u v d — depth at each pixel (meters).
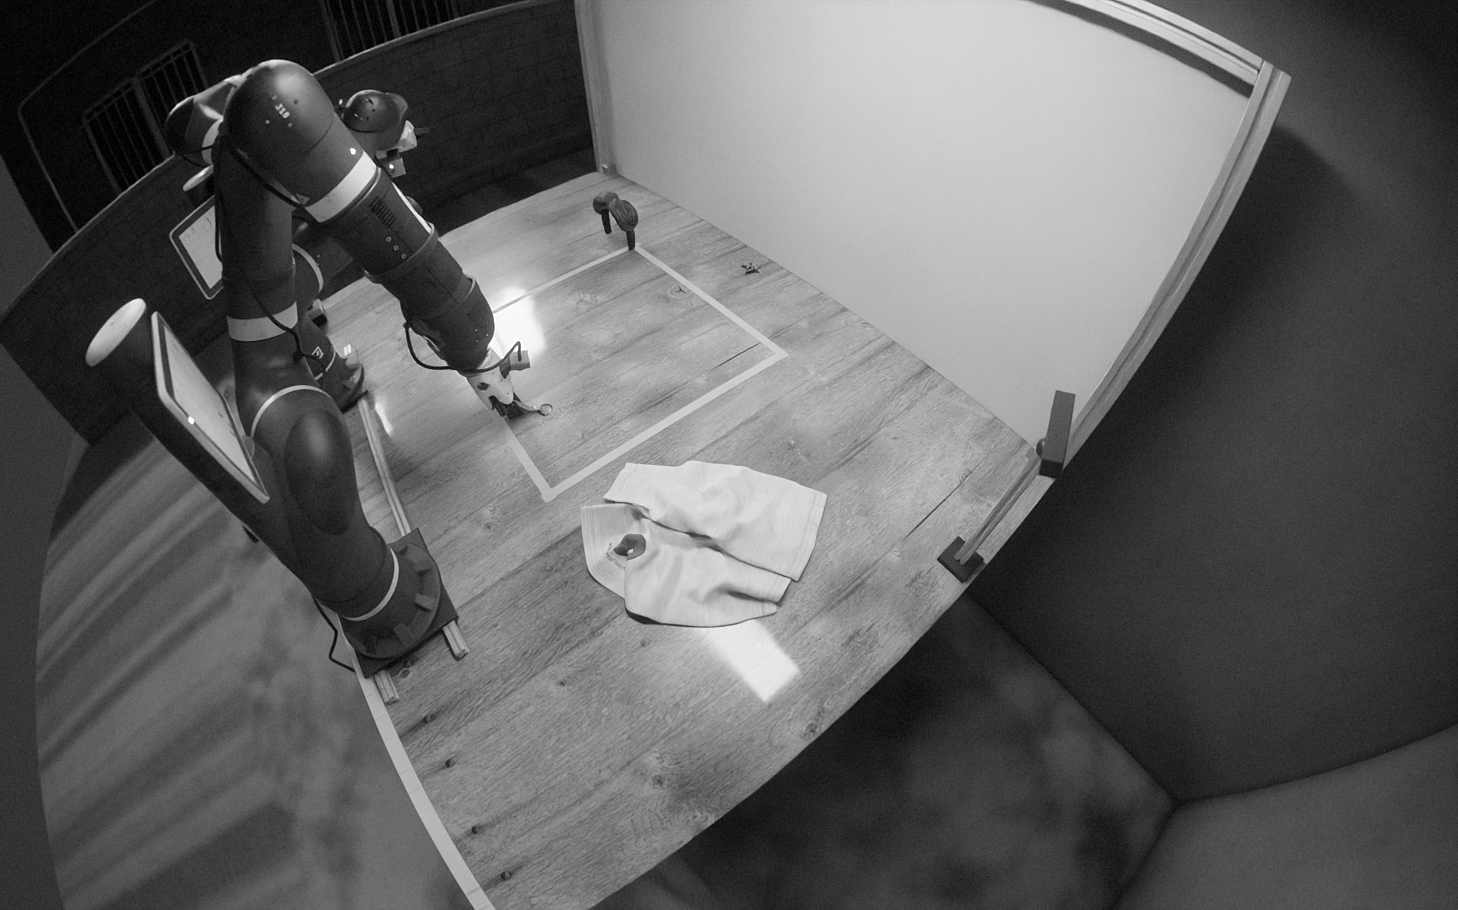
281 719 1.313
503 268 1.315
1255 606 0.750
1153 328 0.592
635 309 1.184
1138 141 0.486
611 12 1.143
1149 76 0.415
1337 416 0.483
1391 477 0.406
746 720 0.672
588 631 0.746
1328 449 0.516
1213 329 0.645
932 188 0.818
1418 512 0.360
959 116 0.687
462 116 3.078
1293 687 0.685
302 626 1.536
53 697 1.013
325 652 1.488
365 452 0.942
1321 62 0.250
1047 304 0.765
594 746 0.645
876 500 0.881
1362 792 0.430
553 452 0.941
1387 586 0.439
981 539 0.725
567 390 1.033
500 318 1.181
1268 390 0.593
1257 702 0.791
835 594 0.783
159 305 2.157
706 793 0.612
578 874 0.537
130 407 0.270
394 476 0.907
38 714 0.907
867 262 1.053
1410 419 0.349
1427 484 0.336
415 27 3.277
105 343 0.222
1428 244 0.229
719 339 1.119
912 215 0.889
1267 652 0.742
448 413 1.001
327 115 0.331
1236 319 0.597
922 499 0.882
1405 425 0.360
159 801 0.971
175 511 1.799
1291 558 0.643
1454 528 0.287
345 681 1.436
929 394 1.029
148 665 1.305
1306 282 0.454
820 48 0.794
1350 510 0.499
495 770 0.614
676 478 0.893
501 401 0.886
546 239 1.398
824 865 1.184
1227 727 0.894
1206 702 0.944
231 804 1.074
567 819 0.582
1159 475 0.876
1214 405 0.704
